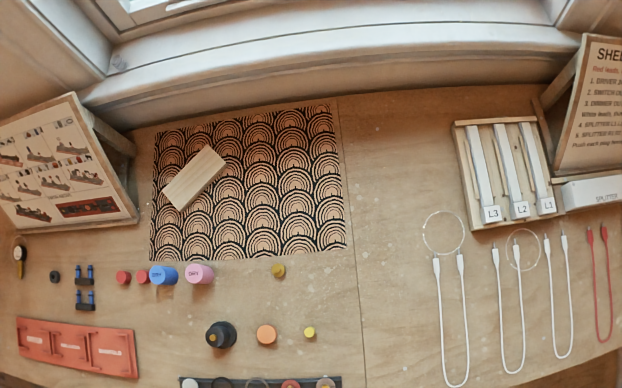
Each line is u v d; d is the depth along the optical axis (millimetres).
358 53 571
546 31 534
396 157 725
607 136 595
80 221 752
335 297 671
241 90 744
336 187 722
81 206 718
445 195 695
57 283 740
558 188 656
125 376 656
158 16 590
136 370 659
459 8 561
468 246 665
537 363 584
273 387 635
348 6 583
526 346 597
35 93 603
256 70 657
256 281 694
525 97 727
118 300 713
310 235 704
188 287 705
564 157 638
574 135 599
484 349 610
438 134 728
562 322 597
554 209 610
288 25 584
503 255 651
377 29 564
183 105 772
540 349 590
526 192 651
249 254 708
